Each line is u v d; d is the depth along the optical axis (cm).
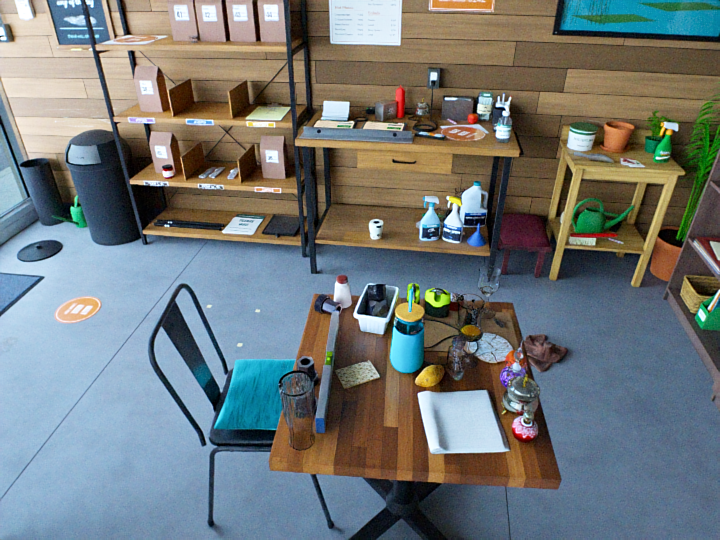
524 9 276.9
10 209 373.9
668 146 273.0
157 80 306.6
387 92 313.1
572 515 187.2
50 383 245.0
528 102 303.5
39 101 351.7
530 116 307.7
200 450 212.8
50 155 374.6
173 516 187.6
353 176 347.2
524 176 328.7
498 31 285.0
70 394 239.1
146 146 358.5
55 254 348.3
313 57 308.4
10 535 180.1
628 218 328.2
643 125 300.0
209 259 342.1
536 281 318.5
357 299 177.1
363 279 321.2
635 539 178.9
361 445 125.5
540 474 118.2
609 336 273.6
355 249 352.5
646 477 200.2
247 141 345.0
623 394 238.0
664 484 197.4
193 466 206.1
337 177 349.4
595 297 303.9
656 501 191.3
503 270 322.3
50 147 370.9
